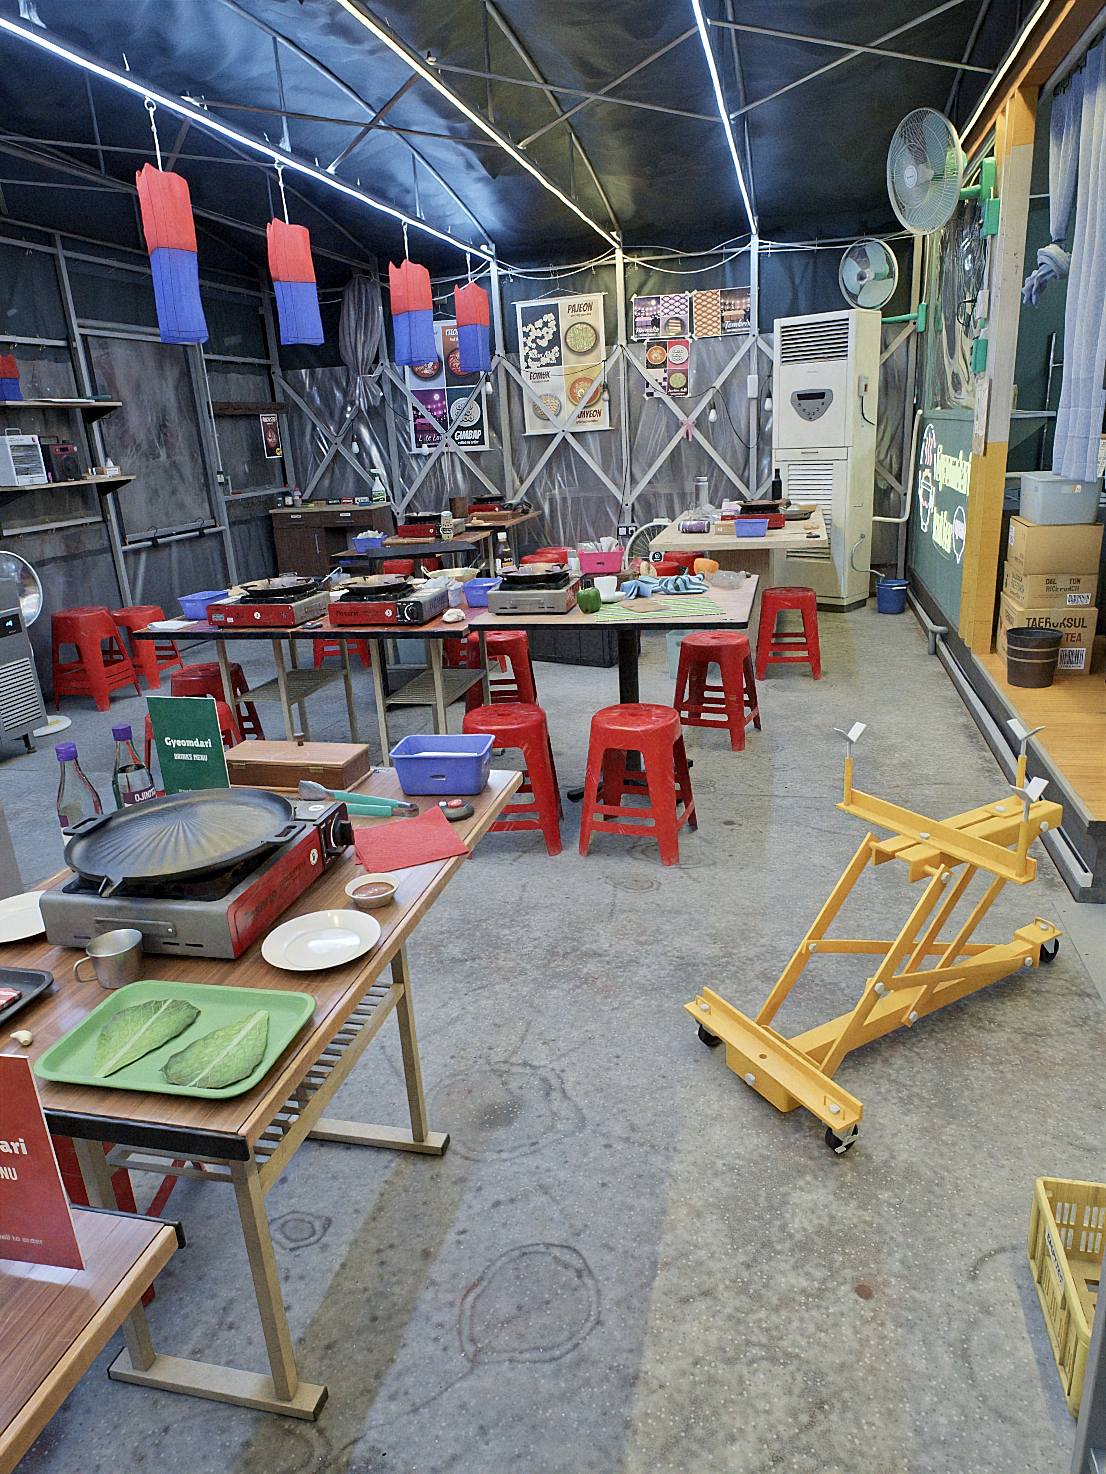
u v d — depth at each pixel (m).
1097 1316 1.152
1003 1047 2.156
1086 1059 2.102
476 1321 1.569
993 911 2.730
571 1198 1.807
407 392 7.625
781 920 2.749
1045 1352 1.464
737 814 3.492
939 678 5.056
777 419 6.721
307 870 1.433
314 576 4.130
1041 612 3.989
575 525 9.146
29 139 3.939
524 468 9.086
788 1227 1.715
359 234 6.975
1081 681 3.951
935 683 4.971
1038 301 3.860
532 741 3.168
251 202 6.231
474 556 4.890
